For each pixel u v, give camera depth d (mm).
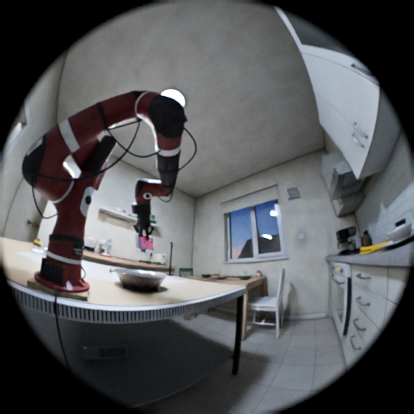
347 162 667
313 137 1534
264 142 1853
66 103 790
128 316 251
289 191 1942
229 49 674
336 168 743
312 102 1018
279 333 993
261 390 255
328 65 232
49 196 209
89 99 935
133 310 269
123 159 2203
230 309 1964
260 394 221
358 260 352
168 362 457
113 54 520
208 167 2520
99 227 1676
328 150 1524
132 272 680
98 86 824
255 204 2377
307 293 1290
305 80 785
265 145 1907
